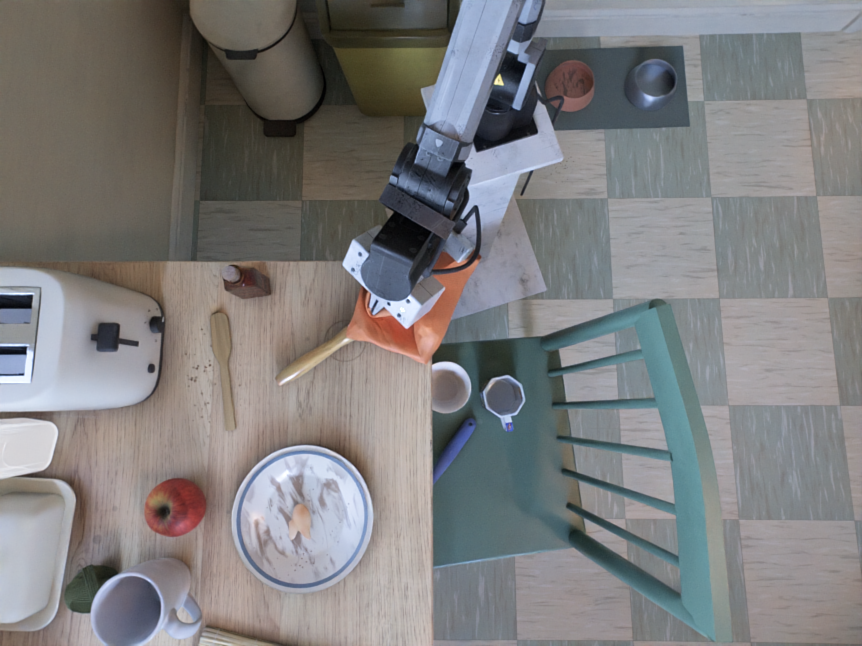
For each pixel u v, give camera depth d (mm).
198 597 721
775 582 1415
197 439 751
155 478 744
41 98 992
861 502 1443
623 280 1533
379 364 764
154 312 743
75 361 591
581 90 1607
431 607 718
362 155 1592
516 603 1411
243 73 1353
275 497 734
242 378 763
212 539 732
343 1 1167
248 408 756
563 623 1403
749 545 1429
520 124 809
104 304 636
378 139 1599
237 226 1563
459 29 466
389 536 731
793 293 1525
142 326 710
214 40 1252
